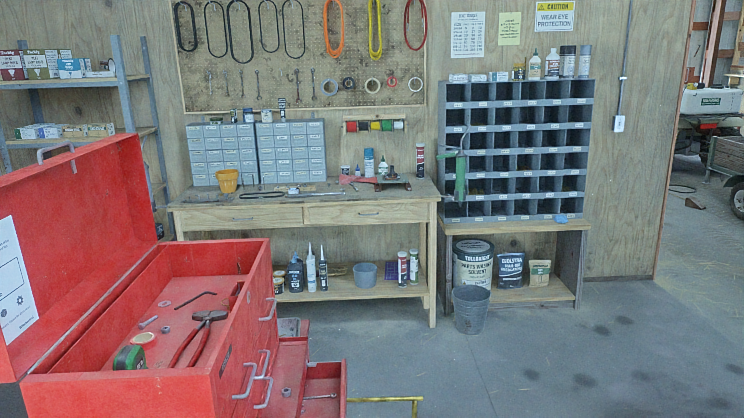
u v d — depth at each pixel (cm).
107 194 134.2
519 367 288.2
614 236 376.7
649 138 355.8
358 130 347.0
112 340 113.0
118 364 98.3
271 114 328.6
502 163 356.8
